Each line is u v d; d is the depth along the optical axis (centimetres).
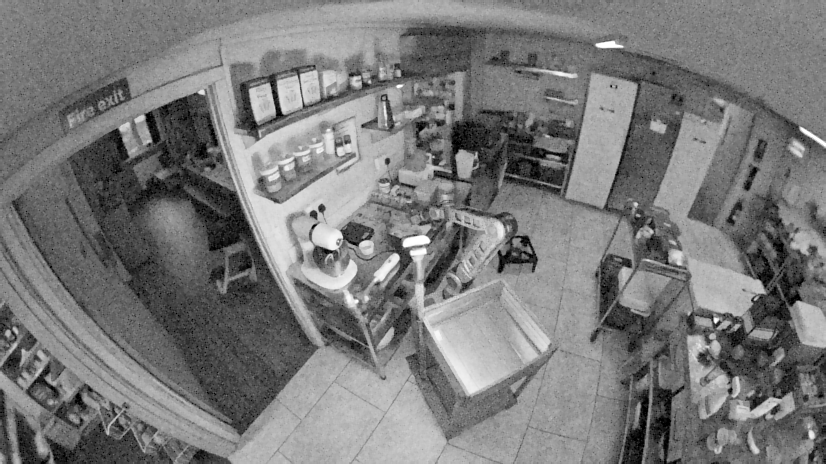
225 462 114.2
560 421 147.4
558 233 317.9
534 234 318.4
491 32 351.5
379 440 146.5
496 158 321.3
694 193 260.6
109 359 59.1
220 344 197.0
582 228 323.7
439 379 165.4
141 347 90.9
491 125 303.7
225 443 117.6
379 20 155.8
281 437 140.5
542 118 387.7
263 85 97.5
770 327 67.6
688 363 88.3
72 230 71.8
